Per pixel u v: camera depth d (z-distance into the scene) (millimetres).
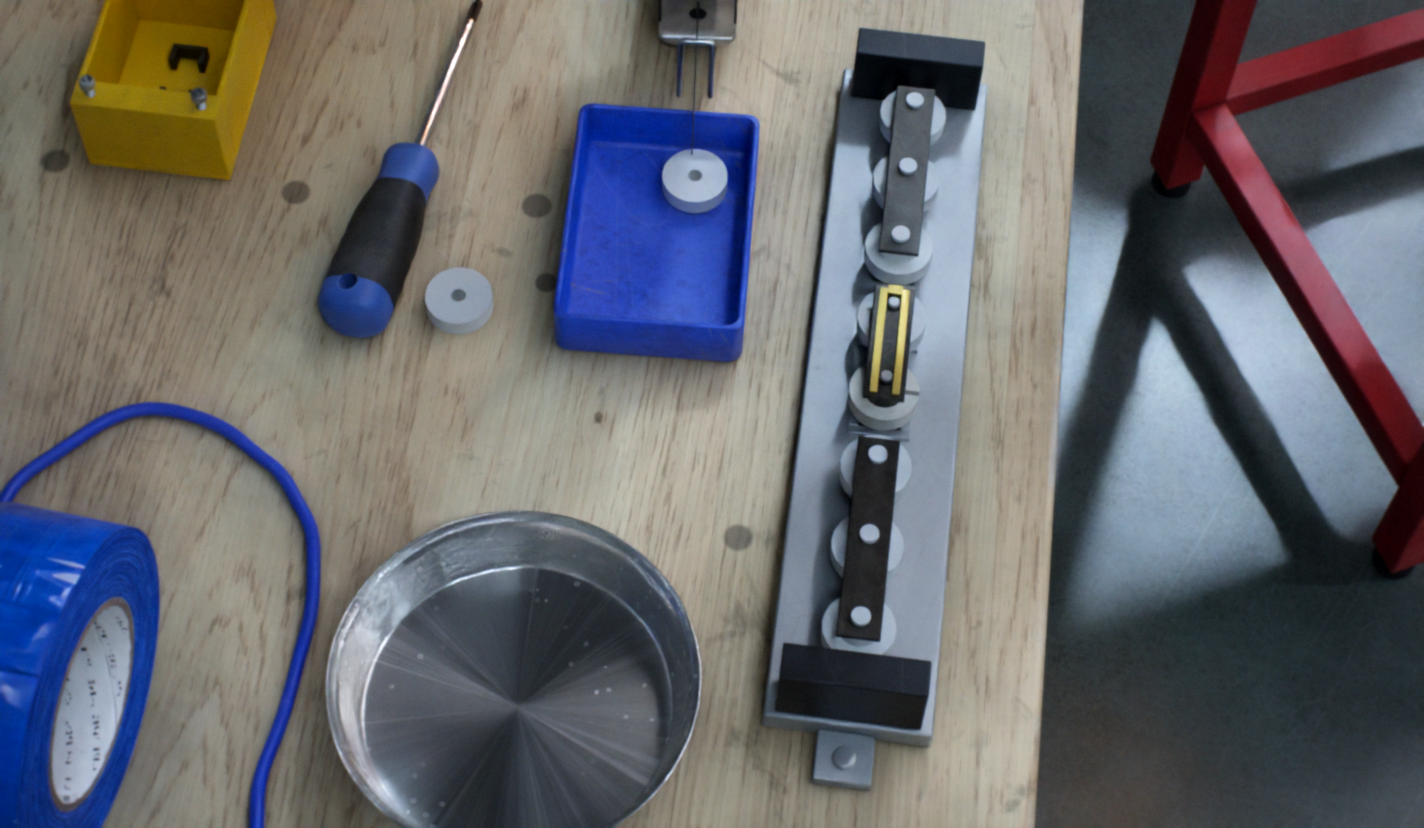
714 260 1132
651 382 1099
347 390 1094
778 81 1193
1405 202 2206
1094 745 1918
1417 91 2274
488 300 1110
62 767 959
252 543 1052
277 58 1195
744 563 1051
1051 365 1108
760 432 1086
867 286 1115
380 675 1007
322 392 1093
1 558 897
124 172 1156
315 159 1162
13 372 1096
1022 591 1046
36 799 893
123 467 1071
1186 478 2048
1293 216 2029
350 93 1184
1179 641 1968
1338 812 1892
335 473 1071
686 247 1135
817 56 1201
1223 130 2075
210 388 1093
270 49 1198
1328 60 2118
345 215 1145
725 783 997
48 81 1185
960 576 1050
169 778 994
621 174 1157
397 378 1098
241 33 1143
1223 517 2029
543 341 1110
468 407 1090
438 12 1212
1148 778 1904
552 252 1136
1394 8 2328
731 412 1091
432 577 1022
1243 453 2062
